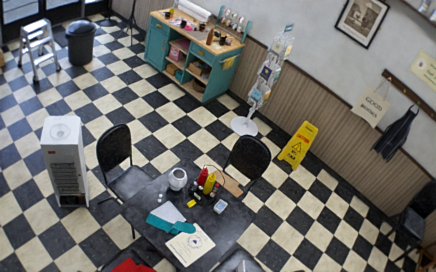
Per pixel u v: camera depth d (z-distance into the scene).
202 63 3.916
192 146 3.512
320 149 3.785
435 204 2.713
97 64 4.098
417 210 2.917
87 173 2.827
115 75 4.029
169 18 3.729
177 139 3.522
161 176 2.199
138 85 4.010
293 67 3.504
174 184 2.048
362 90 3.053
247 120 3.905
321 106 3.504
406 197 3.160
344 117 3.356
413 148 2.876
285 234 3.002
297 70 3.500
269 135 4.045
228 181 2.698
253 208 3.135
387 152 3.067
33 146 2.803
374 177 3.394
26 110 3.099
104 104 3.572
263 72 3.321
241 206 2.213
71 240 2.284
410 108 2.675
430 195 2.738
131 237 2.515
